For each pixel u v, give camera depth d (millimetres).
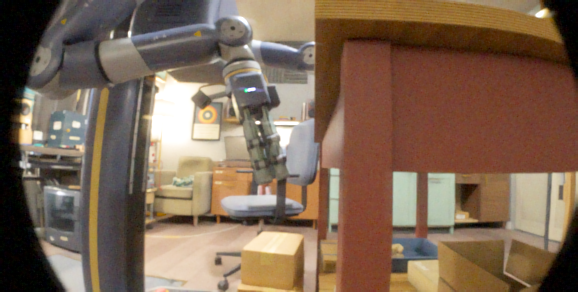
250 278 878
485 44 224
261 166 357
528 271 466
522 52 228
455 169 223
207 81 712
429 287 670
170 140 3226
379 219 212
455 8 199
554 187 1935
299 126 1728
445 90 231
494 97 228
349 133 222
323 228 1172
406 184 2469
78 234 1430
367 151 219
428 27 206
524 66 230
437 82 233
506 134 223
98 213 483
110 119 507
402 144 228
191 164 2888
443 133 227
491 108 227
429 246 1072
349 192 216
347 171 218
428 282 679
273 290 846
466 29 203
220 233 2308
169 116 2981
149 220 2233
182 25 477
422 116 230
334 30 222
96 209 483
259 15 2685
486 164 221
